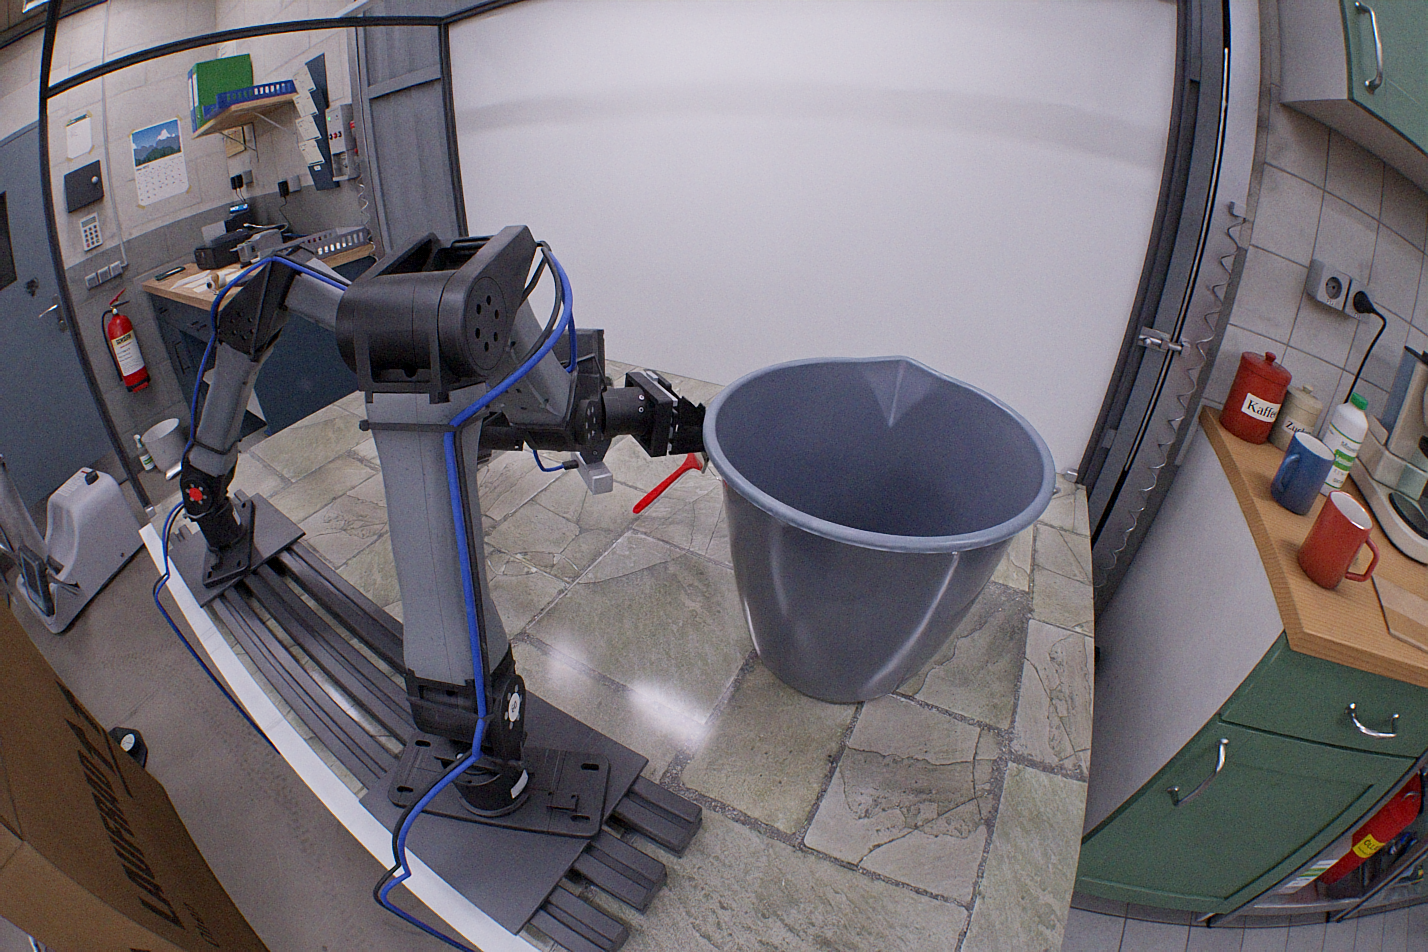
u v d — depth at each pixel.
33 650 0.591
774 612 0.474
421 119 1.367
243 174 2.010
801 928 0.355
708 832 0.431
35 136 1.029
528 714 0.481
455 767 0.338
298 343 1.621
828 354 1.017
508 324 0.332
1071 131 0.637
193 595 0.563
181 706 1.152
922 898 0.367
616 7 0.850
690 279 1.079
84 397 1.789
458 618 0.326
